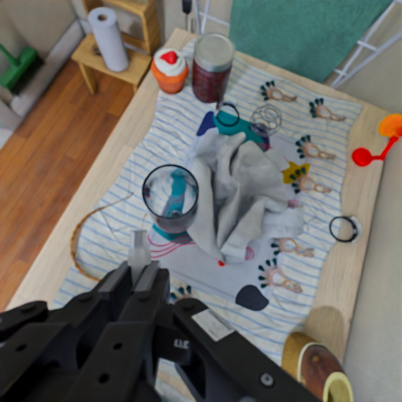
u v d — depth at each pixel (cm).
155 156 43.9
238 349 6.1
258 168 39.8
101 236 39.3
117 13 130.9
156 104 46.8
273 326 37.6
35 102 139.0
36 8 119.5
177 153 44.4
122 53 112.5
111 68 118.5
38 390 5.2
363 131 48.9
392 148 47.0
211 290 38.1
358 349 35.8
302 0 48.9
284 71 51.6
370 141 48.3
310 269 40.3
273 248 40.6
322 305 39.1
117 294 10.0
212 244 35.0
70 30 142.8
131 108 46.4
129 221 40.4
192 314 7.7
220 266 39.2
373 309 36.1
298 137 47.2
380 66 66.1
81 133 136.1
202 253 39.5
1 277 113.2
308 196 44.0
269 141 46.2
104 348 5.6
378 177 46.2
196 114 47.0
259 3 52.5
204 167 36.7
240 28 59.9
